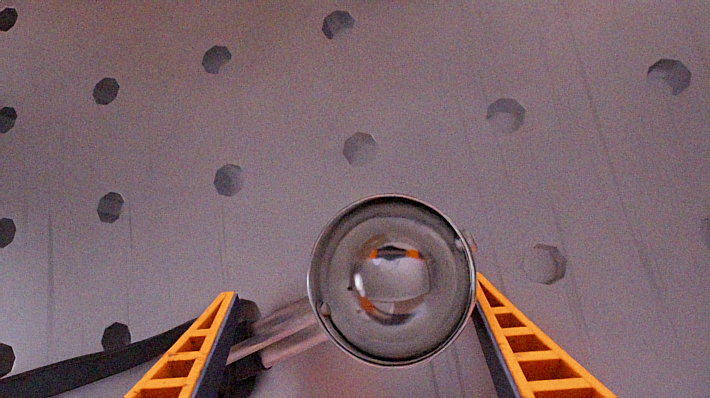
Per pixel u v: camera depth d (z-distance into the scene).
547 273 0.147
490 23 0.155
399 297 0.134
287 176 0.160
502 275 0.138
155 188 0.170
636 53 0.143
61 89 0.189
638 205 0.134
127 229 0.169
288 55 0.169
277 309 0.151
